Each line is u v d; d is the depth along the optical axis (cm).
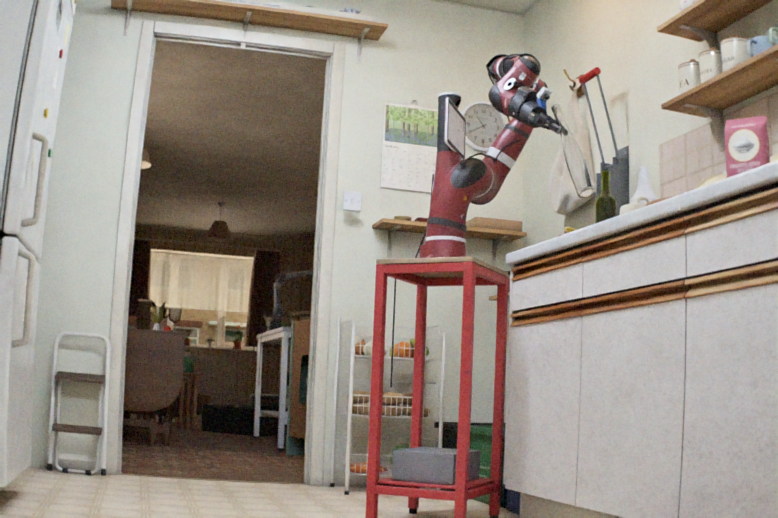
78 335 357.4
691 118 294.8
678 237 196.7
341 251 400.6
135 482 338.7
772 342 160.5
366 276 402.4
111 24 383.8
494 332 416.5
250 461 480.4
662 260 202.5
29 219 230.9
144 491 314.4
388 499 344.8
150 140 709.3
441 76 427.5
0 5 232.6
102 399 355.1
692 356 186.8
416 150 417.1
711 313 181.6
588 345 233.8
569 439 238.4
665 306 199.5
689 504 180.2
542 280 265.3
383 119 414.8
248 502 311.0
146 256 1101.0
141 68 383.9
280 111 624.9
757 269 166.6
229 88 577.5
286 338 585.6
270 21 400.2
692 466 181.4
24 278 244.2
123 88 381.7
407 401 367.4
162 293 1113.3
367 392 374.8
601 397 224.1
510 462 274.4
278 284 658.0
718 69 260.6
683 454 185.4
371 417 280.9
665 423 194.0
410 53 424.5
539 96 261.1
